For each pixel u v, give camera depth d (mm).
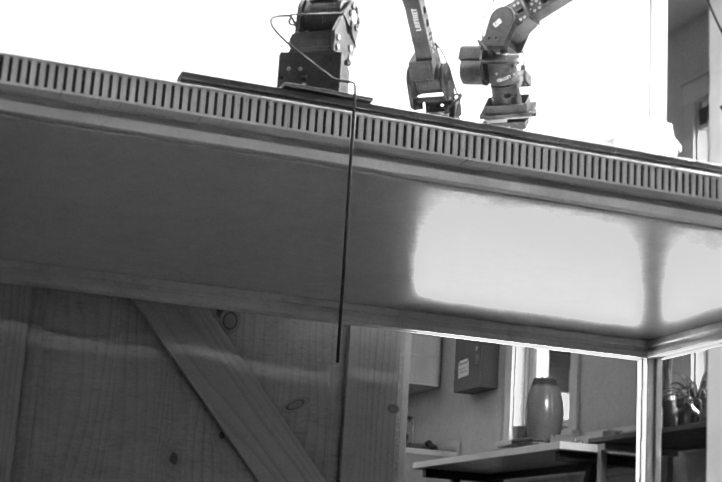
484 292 3217
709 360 4195
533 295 3217
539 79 3792
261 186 2463
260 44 3542
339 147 2158
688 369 5396
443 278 3099
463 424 7263
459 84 3708
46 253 3095
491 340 3565
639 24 3935
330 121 2106
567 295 3194
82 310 3424
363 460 3582
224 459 3476
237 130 2106
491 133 2247
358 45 3632
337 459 3578
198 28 3495
